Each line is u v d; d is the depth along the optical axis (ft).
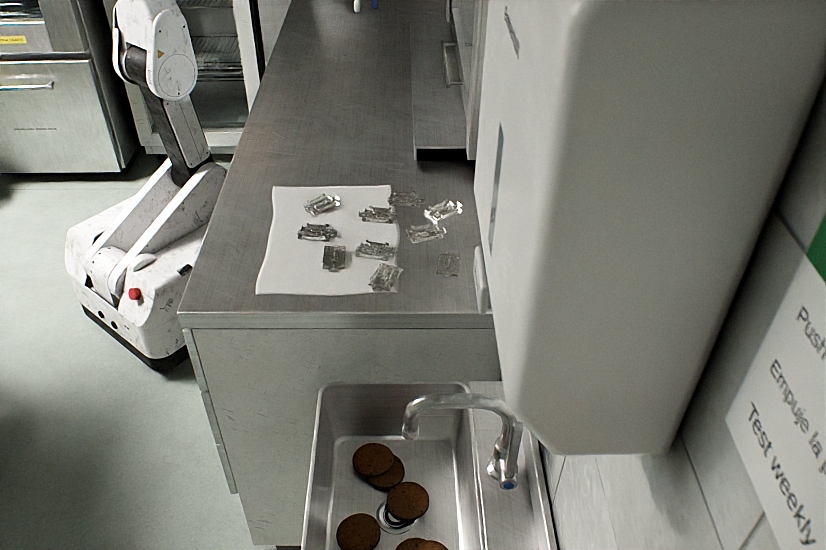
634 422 1.557
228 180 5.034
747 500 1.306
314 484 3.372
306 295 4.072
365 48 6.963
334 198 4.838
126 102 10.514
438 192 4.930
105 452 6.757
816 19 0.961
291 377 4.314
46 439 6.863
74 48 9.059
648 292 1.298
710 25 0.966
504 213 1.570
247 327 4.025
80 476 6.539
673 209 1.174
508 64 1.503
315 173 5.115
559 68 1.039
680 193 1.153
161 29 6.155
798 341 1.104
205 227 7.575
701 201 1.164
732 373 1.373
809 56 0.996
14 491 6.396
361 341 4.110
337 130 5.626
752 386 1.252
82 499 6.348
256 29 9.662
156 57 6.238
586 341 1.383
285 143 5.457
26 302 8.433
